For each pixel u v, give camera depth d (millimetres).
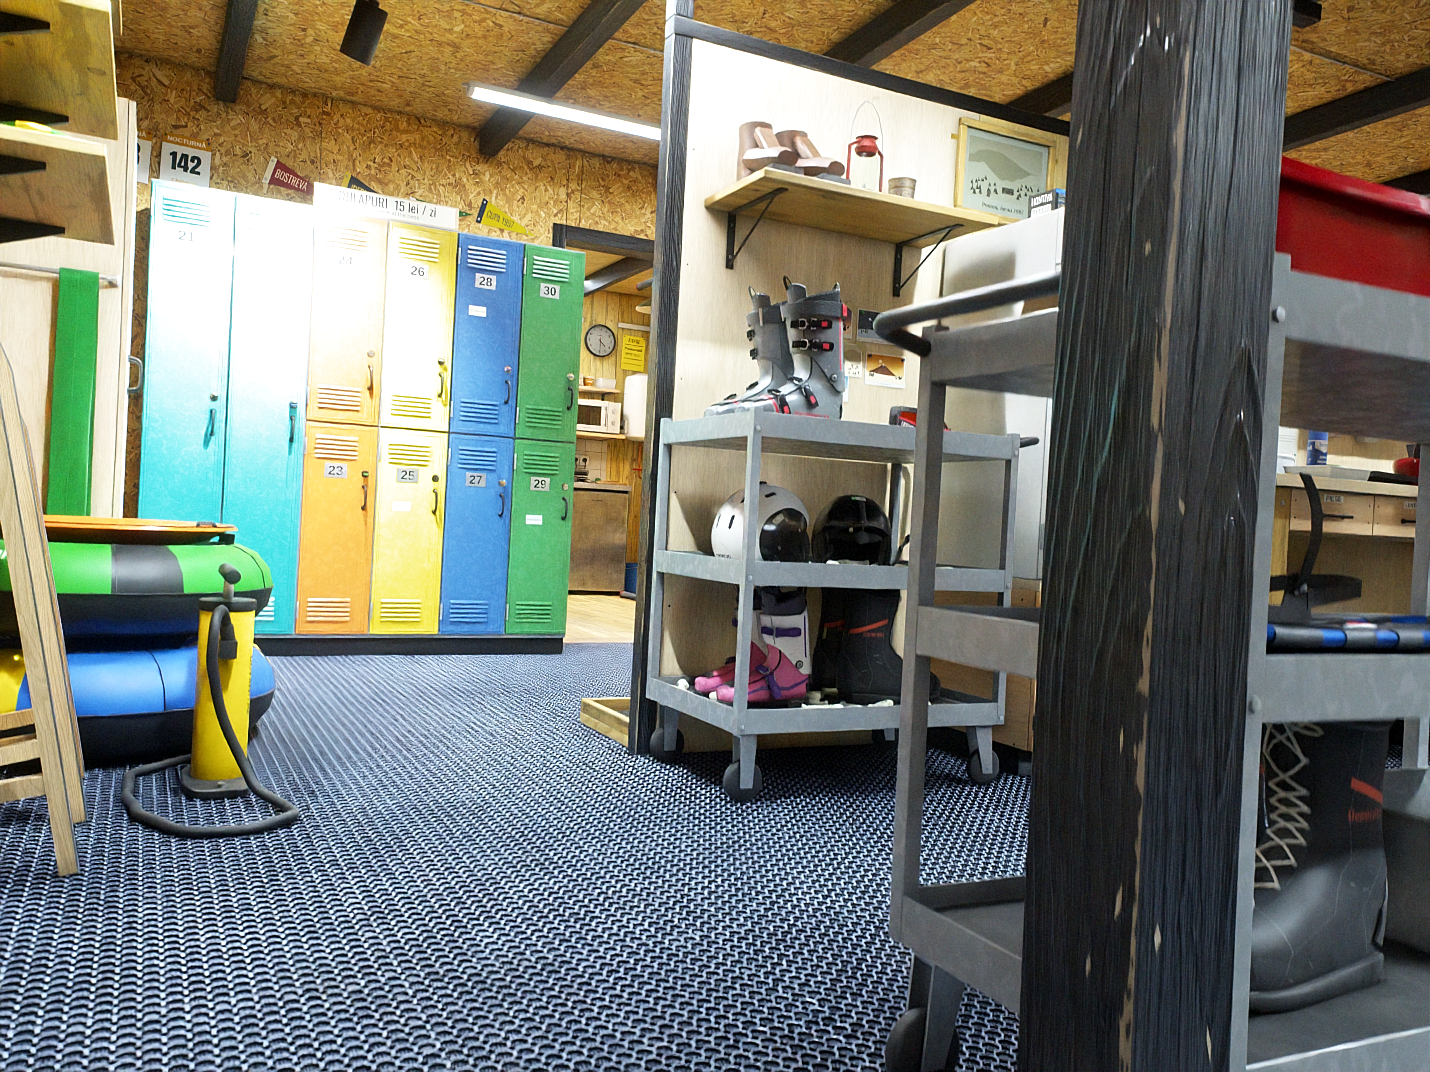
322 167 5248
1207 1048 759
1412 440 1789
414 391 4956
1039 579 3151
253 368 4666
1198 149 728
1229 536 754
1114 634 746
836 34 4366
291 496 4746
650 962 1725
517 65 4792
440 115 5412
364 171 5331
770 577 2680
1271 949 1164
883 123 3469
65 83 2318
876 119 3457
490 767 2938
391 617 4944
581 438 9800
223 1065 1357
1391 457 4602
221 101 5056
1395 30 4196
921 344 1368
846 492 3455
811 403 2866
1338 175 1126
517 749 3174
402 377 4931
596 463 9859
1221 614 753
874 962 1774
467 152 5542
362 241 4840
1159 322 725
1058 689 789
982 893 1462
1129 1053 728
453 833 2343
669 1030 1509
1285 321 977
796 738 3404
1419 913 1385
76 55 2165
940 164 3569
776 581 2688
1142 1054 733
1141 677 727
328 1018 1490
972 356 1307
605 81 4911
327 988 1585
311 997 1550
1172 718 736
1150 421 727
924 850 2404
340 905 1904
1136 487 735
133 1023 1454
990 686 3287
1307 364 1113
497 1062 1395
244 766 2487
